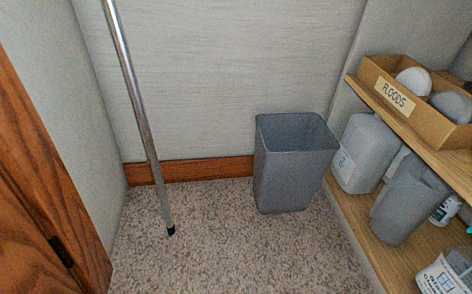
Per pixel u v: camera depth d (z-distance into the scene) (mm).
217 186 986
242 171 1012
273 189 814
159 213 874
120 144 839
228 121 866
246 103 836
